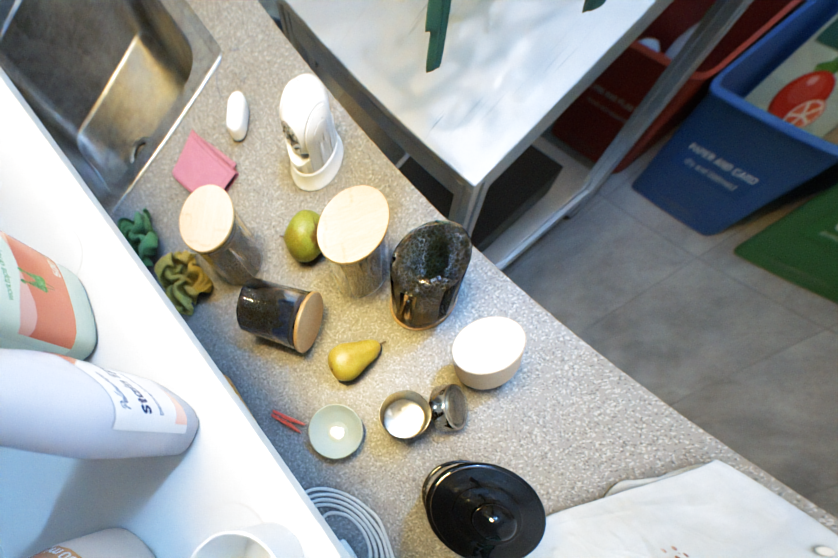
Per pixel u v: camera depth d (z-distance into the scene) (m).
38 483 0.308
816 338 1.146
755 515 0.455
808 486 1.134
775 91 1.119
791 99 1.109
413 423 0.585
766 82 1.121
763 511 0.454
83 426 0.174
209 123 0.746
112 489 0.283
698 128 1.068
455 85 0.648
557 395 0.527
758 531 0.455
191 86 0.759
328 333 0.643
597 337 1.273
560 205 1.201
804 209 1.038
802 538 0.451
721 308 1.197
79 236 0.305
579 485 0.514
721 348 1.190
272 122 0.700
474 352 0.467
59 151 0.327
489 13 0.639
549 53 0.609
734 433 1.173
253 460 0.244
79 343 0.279
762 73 1.145
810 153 0.969
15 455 0.318
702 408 1.193
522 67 0.618
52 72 0.993
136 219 0.753
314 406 0.644
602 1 0.282
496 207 1.164
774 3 1.097
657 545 0.480
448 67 0.653
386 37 0.691
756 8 1.116
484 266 0.566
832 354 1.137
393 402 0.596
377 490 0.600
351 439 0.606
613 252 1.278
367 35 0.702
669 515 0.475
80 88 1.033
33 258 0.264
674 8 1.202
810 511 0.460
